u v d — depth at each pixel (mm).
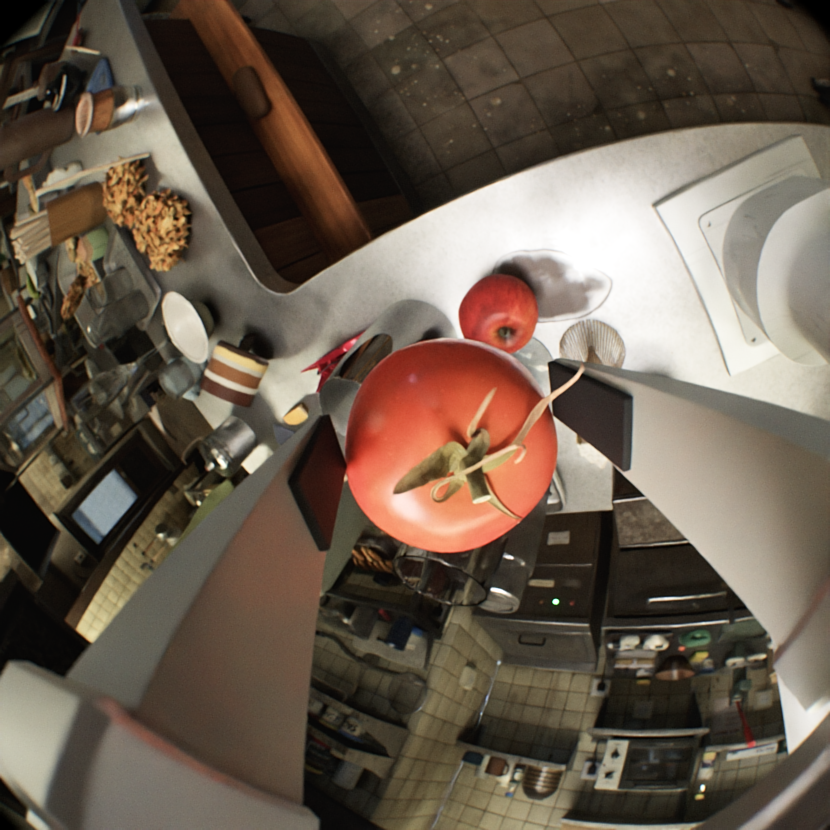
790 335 146
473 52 664
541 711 1255
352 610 1353
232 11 285
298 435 66
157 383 1814
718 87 416
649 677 1113
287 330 449
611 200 220
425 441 72
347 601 1348
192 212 365
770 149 110
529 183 238
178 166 317
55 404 968
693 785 578
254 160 538
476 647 1395
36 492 2586
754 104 378
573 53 564
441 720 1102
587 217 238
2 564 647
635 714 999
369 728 831
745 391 261
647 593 1040
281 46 562
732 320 219
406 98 846
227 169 486
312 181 587
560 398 78
